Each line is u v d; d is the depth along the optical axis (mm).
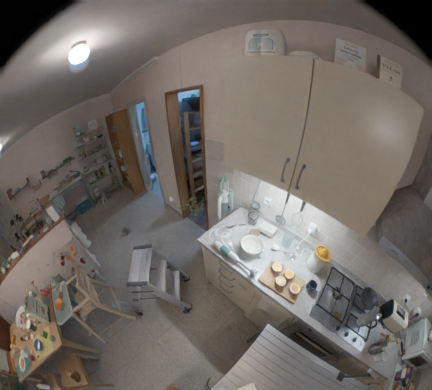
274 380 667
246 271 1122
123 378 1134
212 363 1370
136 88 1533
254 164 862
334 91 331
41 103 544
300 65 335
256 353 793
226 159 985
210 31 513
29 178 1635
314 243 1213
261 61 417
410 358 337
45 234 1129
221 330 1623
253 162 858
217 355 1432
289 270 1057
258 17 275
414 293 548
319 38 250
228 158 969
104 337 1427
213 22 375
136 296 1334
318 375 638
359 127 356
